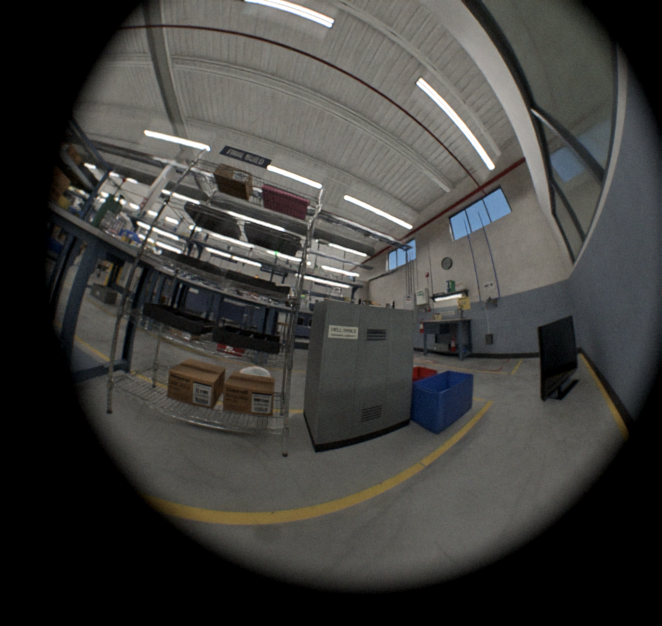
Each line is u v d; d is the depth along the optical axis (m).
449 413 0.770
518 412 0.600
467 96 2.103
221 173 0.861
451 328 3.366
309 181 3.431
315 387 0.745
